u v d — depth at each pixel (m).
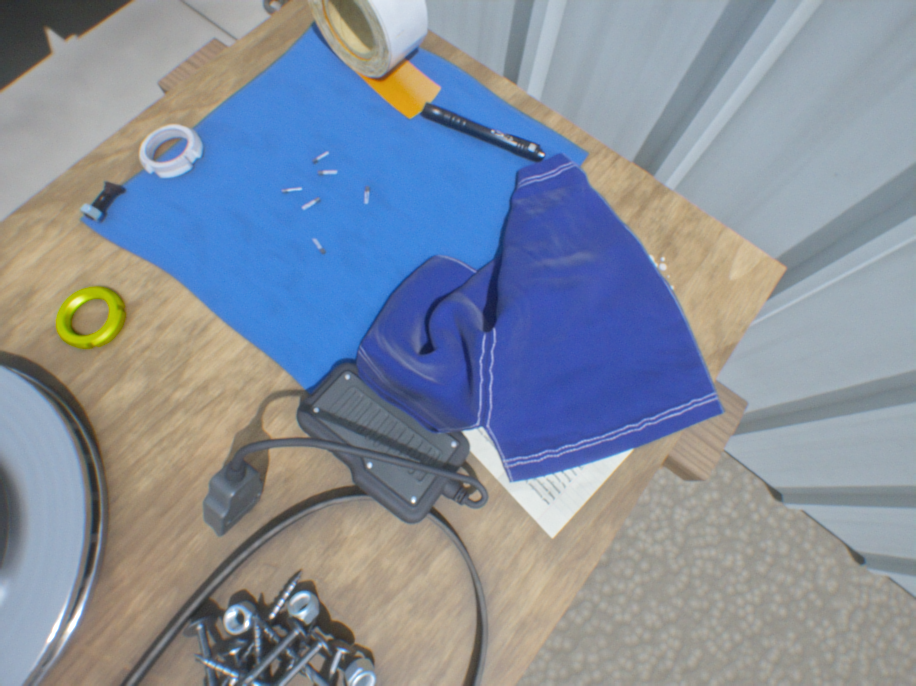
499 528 0.372
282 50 0.510
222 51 0.506
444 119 0.476
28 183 1.274
